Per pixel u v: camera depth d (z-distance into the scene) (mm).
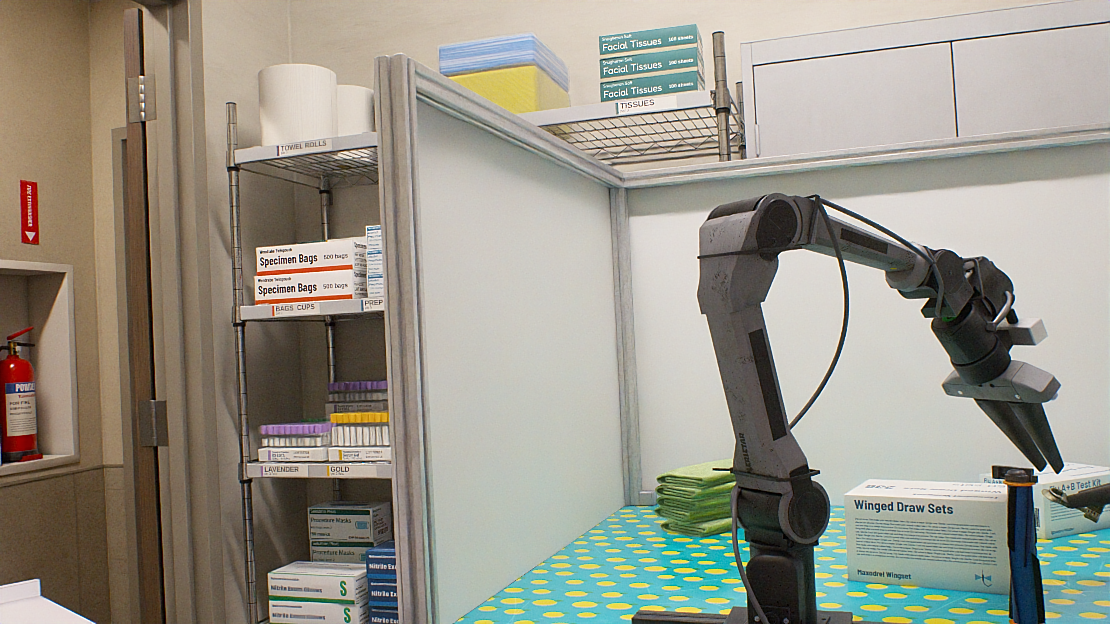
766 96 1867
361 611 2184
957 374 1136
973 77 1751
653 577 1295
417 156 1040
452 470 1146
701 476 1533
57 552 3541
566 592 1240
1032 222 1624
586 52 2457
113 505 3778
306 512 2691
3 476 3332
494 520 1256
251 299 2495
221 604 2289
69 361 3649
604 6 2443
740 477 950
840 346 994
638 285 1869
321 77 2271
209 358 2299
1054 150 1612
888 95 1797
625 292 1847
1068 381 1604
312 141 2172
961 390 1144
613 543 1518
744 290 893
